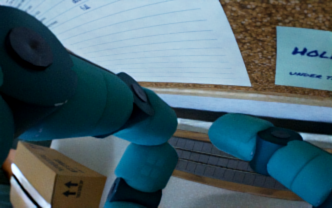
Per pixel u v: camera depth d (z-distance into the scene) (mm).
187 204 228
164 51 133
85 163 327
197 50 123
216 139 76
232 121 75
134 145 71
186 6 81
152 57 147
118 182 60
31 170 240
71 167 276
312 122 252
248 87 168
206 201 222
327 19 63
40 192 209
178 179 249
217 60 131
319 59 96
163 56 142
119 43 131
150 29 107
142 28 107
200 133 254
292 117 251
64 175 220
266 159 60
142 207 57
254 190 195
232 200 211
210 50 120
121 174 64
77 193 237
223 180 214
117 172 65
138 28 108
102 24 107
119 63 171
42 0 77
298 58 102
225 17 84
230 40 104
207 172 222
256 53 111
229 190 218
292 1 61
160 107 57
